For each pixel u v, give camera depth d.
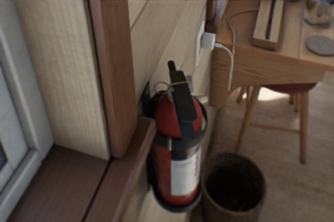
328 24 1.449
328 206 1.698
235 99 2.131
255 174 1.582
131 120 0.564
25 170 0.523
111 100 0.486
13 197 0.508
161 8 0.683
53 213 0.507
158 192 0.781
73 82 0.481
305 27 1.440
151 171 0.814
